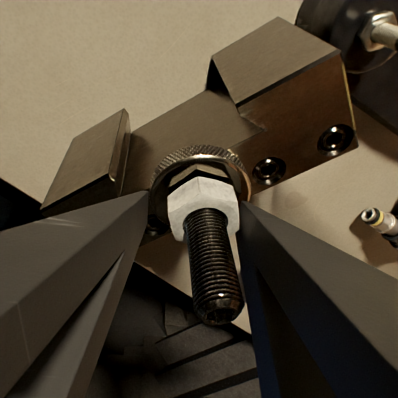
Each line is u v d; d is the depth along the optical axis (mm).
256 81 72
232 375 431
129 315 608
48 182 129
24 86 102
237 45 96
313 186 148
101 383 558
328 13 83
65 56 97
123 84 105
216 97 100
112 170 80
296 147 78
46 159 122
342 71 66
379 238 183
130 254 68
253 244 65
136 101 110
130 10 91
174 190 75
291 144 77
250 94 69
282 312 57
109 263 54
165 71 104
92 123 114
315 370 51
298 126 74
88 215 54
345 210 163
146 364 496
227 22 96
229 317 55
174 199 71
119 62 100
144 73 104
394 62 101
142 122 116
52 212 83
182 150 73
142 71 103
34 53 96
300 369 50
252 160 79
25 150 118
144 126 114
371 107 112
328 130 77
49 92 104
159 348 504
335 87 68
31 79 101
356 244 185
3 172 123
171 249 168
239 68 82
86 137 108
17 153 118
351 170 144
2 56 95
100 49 97
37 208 1196
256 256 63
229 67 86
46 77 101
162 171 72
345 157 138
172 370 456
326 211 161
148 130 110
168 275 184
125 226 61
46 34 93
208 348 480
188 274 186
